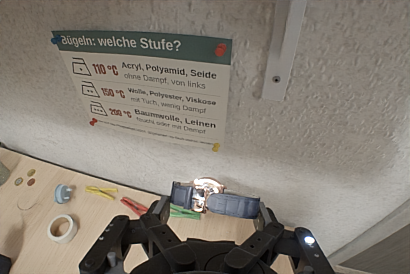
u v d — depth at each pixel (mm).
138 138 331
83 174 465
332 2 137
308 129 229
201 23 178
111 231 133
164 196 193
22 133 453
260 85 208
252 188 345
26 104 355
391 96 172
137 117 286
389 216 292
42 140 444
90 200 420
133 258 345
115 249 124
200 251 123
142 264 109
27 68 281
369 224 331
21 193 431
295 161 272
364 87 175
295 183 305
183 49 197
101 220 391
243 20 167
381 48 147
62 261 338
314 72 181
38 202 417
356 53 157
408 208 258
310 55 172
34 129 418
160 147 332
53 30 221
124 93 259
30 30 228
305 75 186
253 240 126
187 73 215
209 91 225
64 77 275
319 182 288
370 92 177
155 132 296
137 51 211
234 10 163
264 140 261
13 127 446
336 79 179
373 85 171
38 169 476
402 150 208
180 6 172
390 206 282
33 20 216
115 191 430
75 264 336
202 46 190
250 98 222
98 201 419
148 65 220
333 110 203
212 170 338
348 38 151
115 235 130
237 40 181
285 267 327
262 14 159
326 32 154
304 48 169
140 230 150
